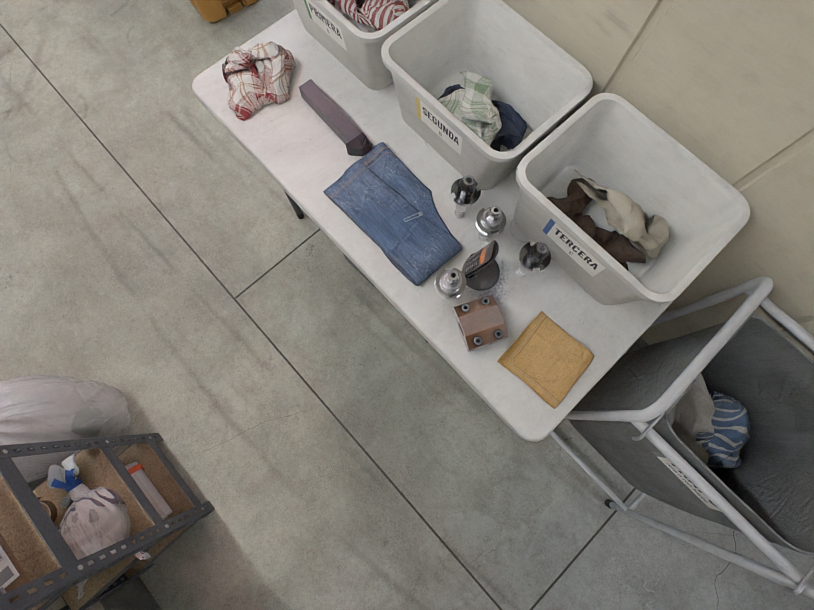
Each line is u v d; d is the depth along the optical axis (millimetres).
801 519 854
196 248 1761
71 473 1153
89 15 2070
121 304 1696
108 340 1658
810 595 755
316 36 1103
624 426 1001
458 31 1006
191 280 1725
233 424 1582
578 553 1481
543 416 886
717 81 738
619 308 948
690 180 844
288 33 1136
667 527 1171
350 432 1579
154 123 1915
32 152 1870
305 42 1128
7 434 1120
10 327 1668
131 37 2038
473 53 1049
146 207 1807
